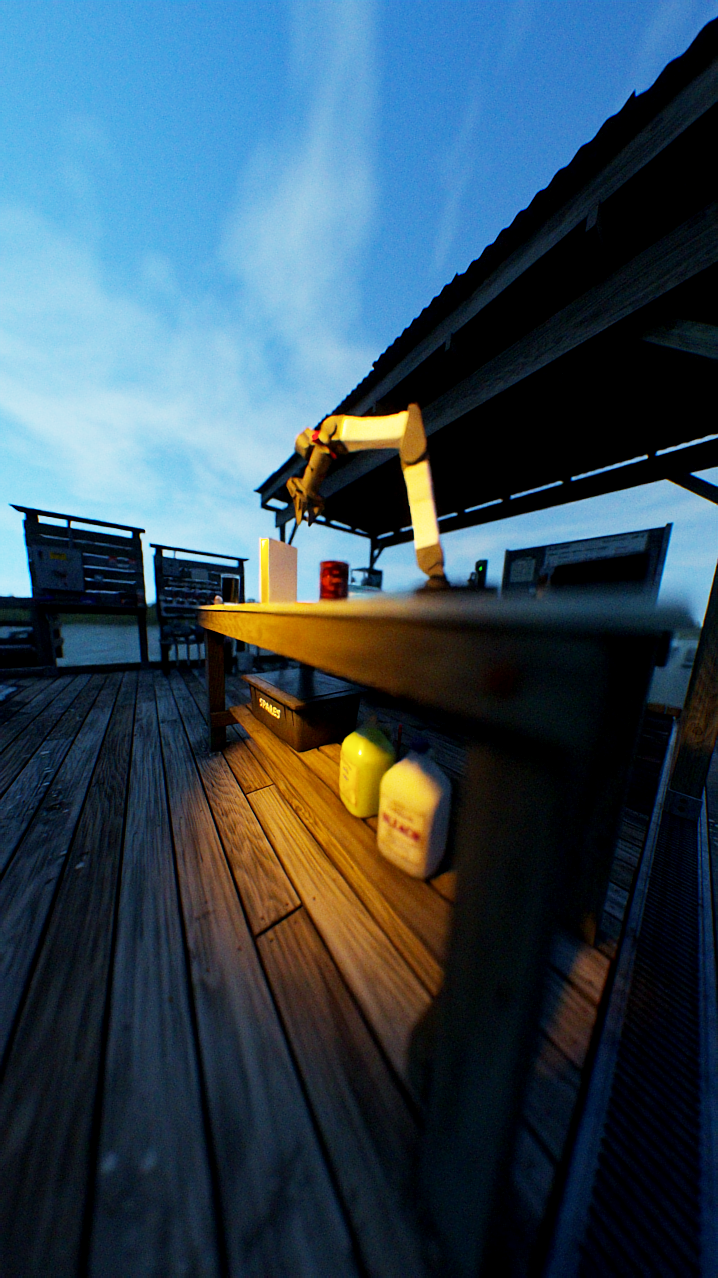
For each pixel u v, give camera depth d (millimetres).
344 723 1238
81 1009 556
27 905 742
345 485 2934
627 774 630
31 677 3002
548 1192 397
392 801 606
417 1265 348
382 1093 472
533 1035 299
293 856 926
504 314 1655
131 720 1978
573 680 182
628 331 1306
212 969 626
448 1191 341
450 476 3401
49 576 2893
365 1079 486
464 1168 320
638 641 603
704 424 2319
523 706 207
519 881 253
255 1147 420
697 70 916
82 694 2505
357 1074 491
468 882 295
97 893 781
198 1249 352
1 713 2005
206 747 1635
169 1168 402
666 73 926
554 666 190
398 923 736
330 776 956
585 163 1114
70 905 747
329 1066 498
